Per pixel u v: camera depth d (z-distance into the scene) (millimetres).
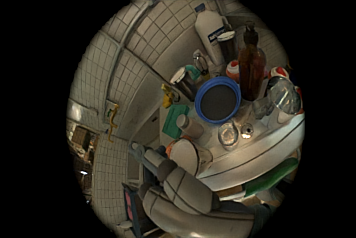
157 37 271
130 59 310
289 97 72
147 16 168
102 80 308
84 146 454
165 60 371
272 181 104
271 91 117
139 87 457
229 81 236
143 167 71
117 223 323
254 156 150
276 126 104
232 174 171
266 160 122
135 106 573
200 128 253
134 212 390
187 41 308
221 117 240
